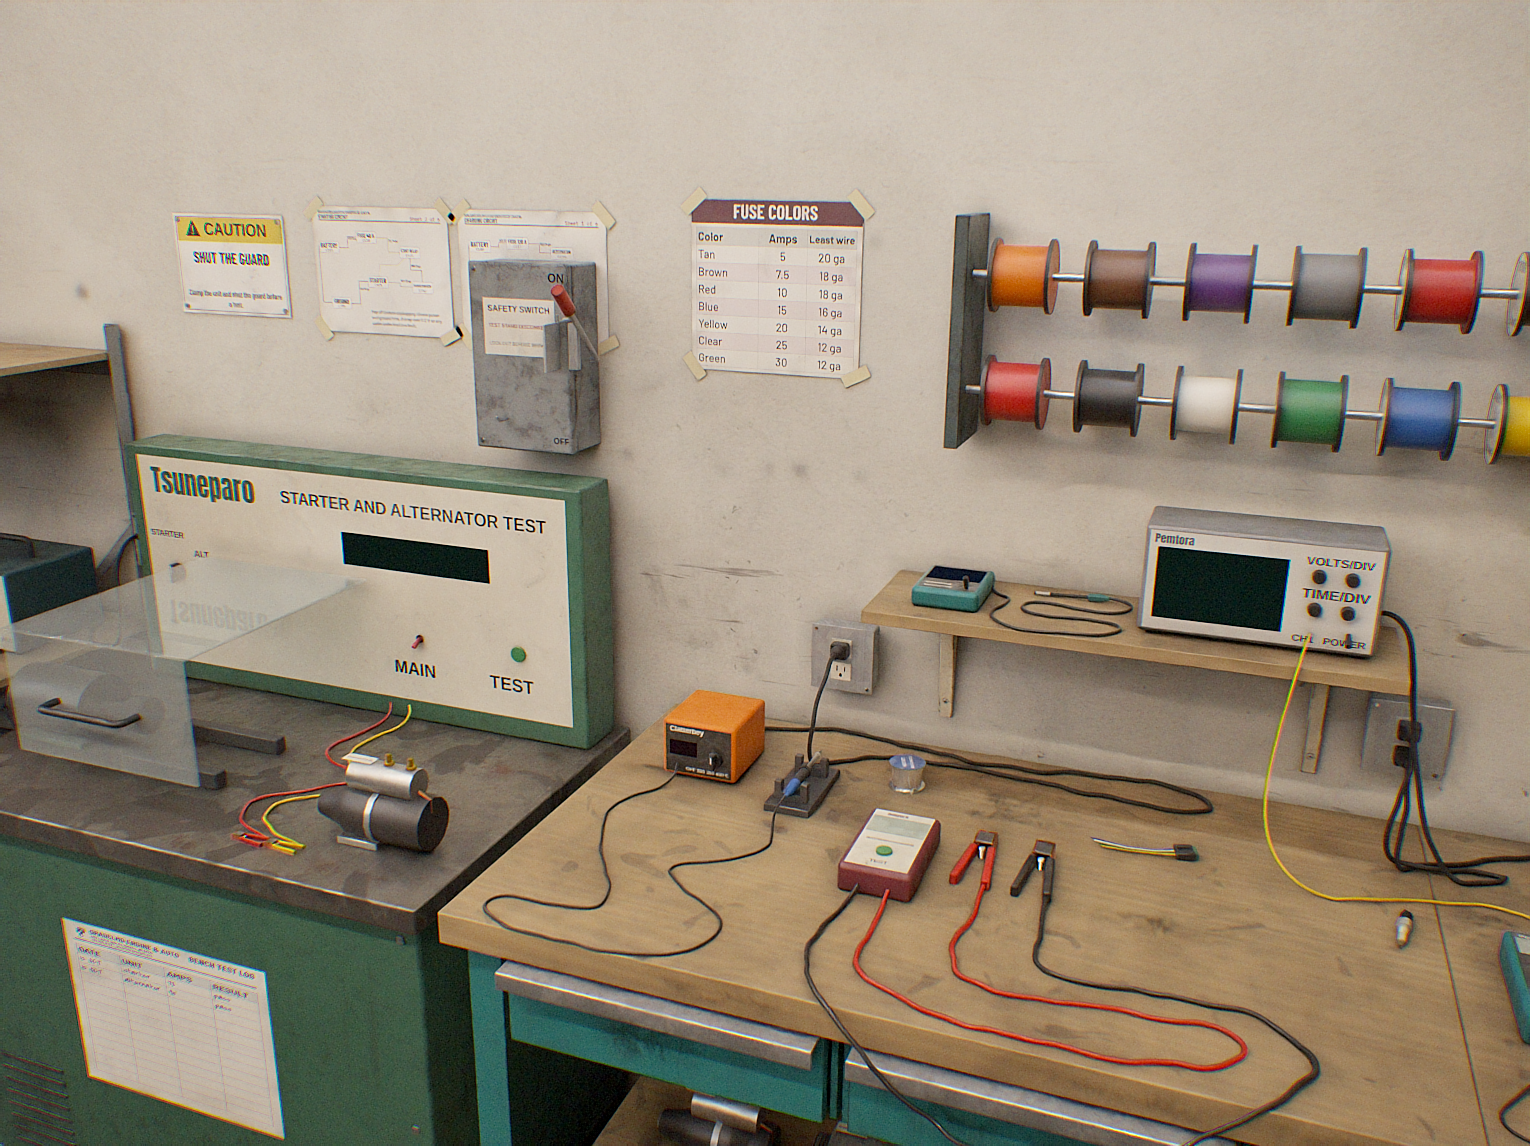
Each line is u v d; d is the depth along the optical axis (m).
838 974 1.500
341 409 2.359
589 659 2.169
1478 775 1.829
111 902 1.993
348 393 2.344
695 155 1.989
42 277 2.528
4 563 2.449
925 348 1.943
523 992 1.573
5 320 2.595
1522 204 1.622
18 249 2.531
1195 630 1.745
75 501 2.663
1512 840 1.822
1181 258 1.781
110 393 2.548
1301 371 1.766
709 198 1.999
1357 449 1.768
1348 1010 1.445
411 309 2.244
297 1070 1.945
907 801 1.916
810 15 1.870
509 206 2.125
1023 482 1.946
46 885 2.038
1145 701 1.972
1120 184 1.783
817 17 1.867
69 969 2.076
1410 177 1.658
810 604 2.129
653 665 2.271
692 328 2.066
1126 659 1.964
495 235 2.146
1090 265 1.702
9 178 2.489
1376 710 1.811
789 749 2.084
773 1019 1.476
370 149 2.189
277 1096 1.978
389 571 2.255
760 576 2.147
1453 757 1.834
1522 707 1.783
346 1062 1.902
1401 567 1.790
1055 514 1.942
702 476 2.135
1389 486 1.767
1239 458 1.826
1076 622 1.817
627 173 2.036
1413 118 1.639
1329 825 1.859
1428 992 1.479
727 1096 1.547
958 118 1.836
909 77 1.844
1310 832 1.838
